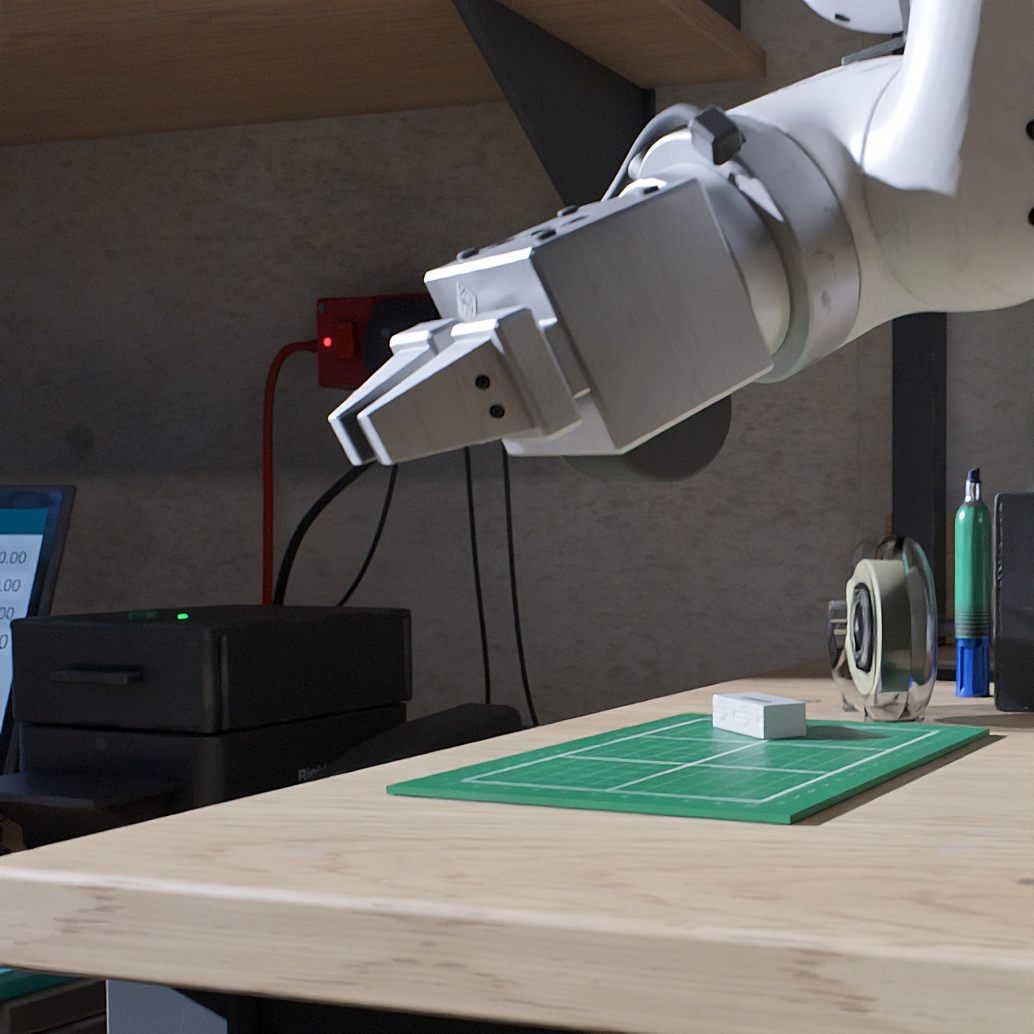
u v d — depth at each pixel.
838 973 0.284
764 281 0.408
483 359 0.359
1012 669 0.628
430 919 0.310
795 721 0.534
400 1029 0.359
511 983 0.305
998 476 1.008
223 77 1.044
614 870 0.340
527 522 1.116
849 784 0.437
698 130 0.398
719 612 1.073
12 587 0.989
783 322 0.421
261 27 0.938
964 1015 0.277
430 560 1.142
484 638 1.059
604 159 1.013
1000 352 1.003
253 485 1.186
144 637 0.873
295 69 1.024
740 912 0.304
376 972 0.315
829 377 1.040
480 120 1.110
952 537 0.982
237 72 1.032
